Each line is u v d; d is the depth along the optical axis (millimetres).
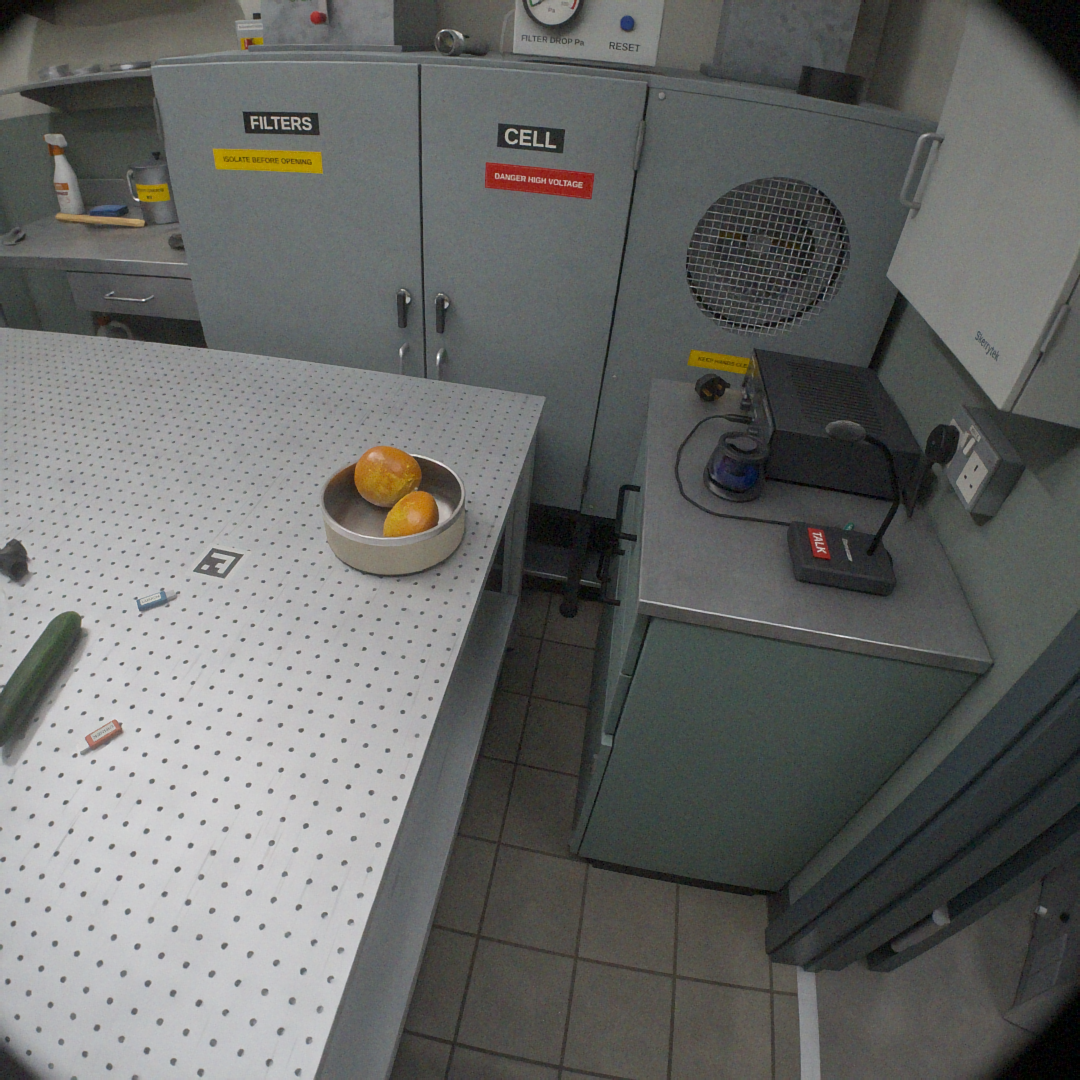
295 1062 449
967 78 716
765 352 1132
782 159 1009
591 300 1231
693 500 932
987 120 669
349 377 1302
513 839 1369
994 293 645
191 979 486
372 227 1217
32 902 513
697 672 839
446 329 1330
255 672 734
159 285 1582
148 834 578
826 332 1183
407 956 975
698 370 1287
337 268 1286
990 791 700
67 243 1662
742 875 1211
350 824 606
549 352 1319
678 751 967
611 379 1337
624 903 1276
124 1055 432
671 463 1004
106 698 689
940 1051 1041
